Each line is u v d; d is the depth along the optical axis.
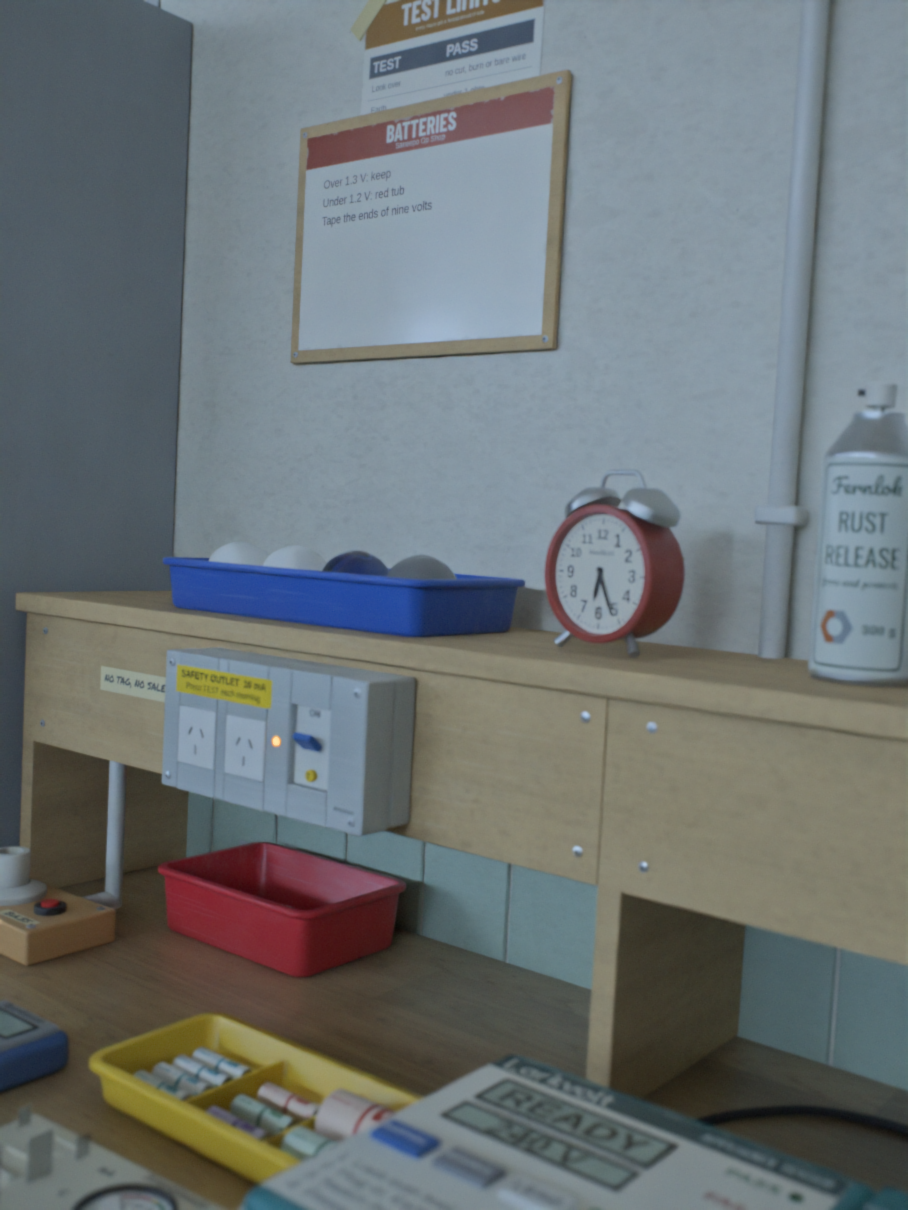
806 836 0.721
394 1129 0.598
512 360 1.092
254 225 1.294
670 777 0.775
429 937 1.157
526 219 1.069
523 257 1.072
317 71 1.234
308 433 1.250
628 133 1.016
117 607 1.101
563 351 1.059
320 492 1.241
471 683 0.871
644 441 1.012
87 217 1.261
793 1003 0.936
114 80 1.274
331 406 1.229
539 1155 0.586
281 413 1.273
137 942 1.102
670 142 0.993
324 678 0.884
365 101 1.192
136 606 1.100
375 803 0.875
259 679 0.925
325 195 1.216
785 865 0.729
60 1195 0.648
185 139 1.350
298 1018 0.953
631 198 1.016
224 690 0.950
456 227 1.116
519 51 1.080
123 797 1.170
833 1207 0.557
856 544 0.768
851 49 0.901
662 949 0.852
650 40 1.002
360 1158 0.577
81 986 0.995
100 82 1.261
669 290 0.995
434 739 0.893
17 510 1.225
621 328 1.023
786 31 0.931
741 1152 0.602
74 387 1.265
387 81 1.175
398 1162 0.576
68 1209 0.636
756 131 0.947
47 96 1.215
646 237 1.008
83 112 1.248
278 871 1.220
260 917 1.055
